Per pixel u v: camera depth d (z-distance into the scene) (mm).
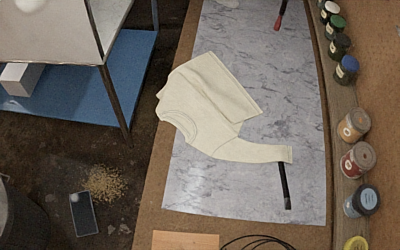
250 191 821
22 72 1643
